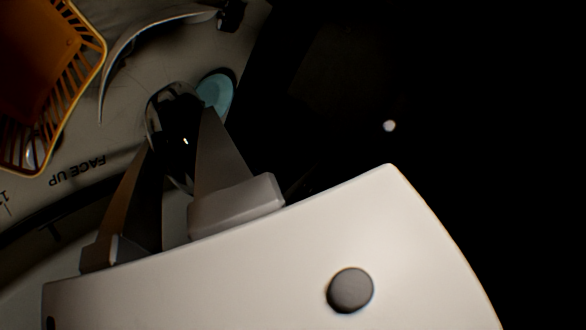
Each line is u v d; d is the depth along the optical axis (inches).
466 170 62.66
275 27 64.53
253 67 71.41
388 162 91.10
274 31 65.84
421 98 75.09
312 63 90.93
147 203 2.75
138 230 2.27
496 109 54.46
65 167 5.92
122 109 8.09
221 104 15.38
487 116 60.77
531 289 13.28
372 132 89.48
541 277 12.23
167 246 14.64
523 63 36.67
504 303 18.17
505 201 34.43
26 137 3.06
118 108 7.81
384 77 79.42
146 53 7.44
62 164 5.67
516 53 42.13
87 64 3.75
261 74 79.19
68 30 2.93
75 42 3.58
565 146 14.98
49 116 3.36
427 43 65.05
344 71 86.13
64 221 5.73
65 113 3.46
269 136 51.29
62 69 3.60
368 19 72.39
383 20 61.20
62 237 5.14
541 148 24.69
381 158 92.05
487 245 33.77
